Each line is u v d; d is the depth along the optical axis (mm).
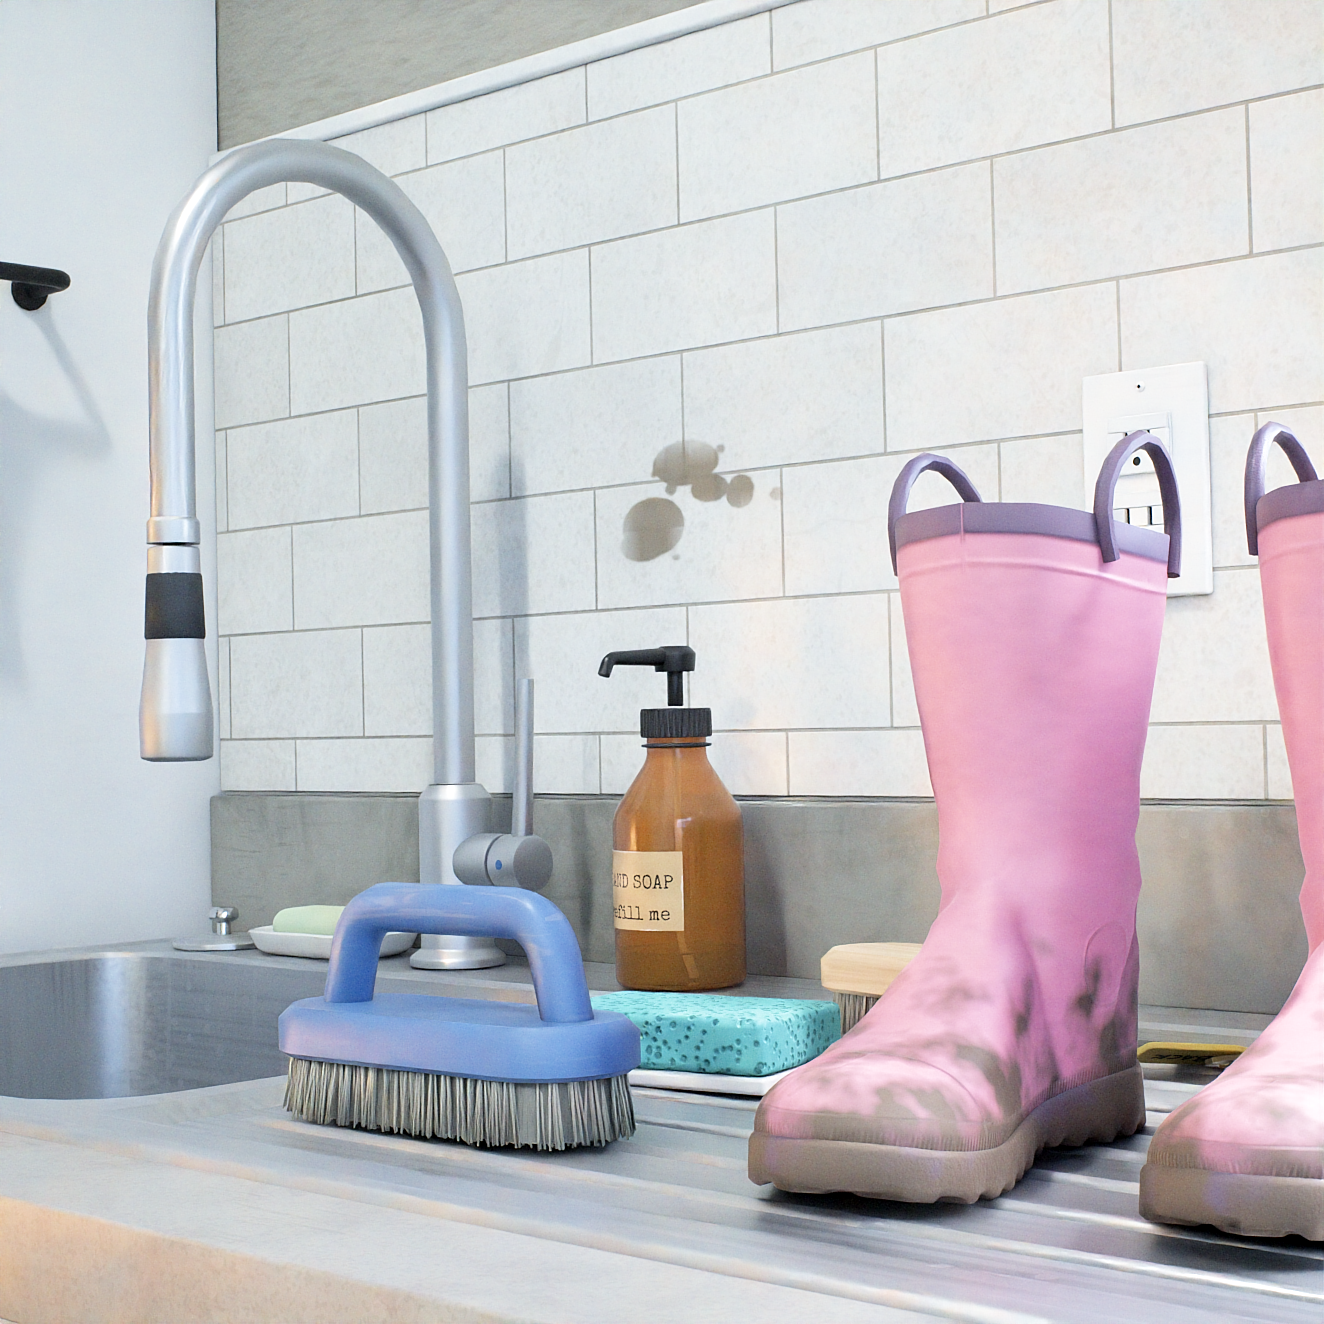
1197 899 1131
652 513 1396
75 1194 742
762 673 1338
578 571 1441
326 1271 631
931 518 803
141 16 1668
